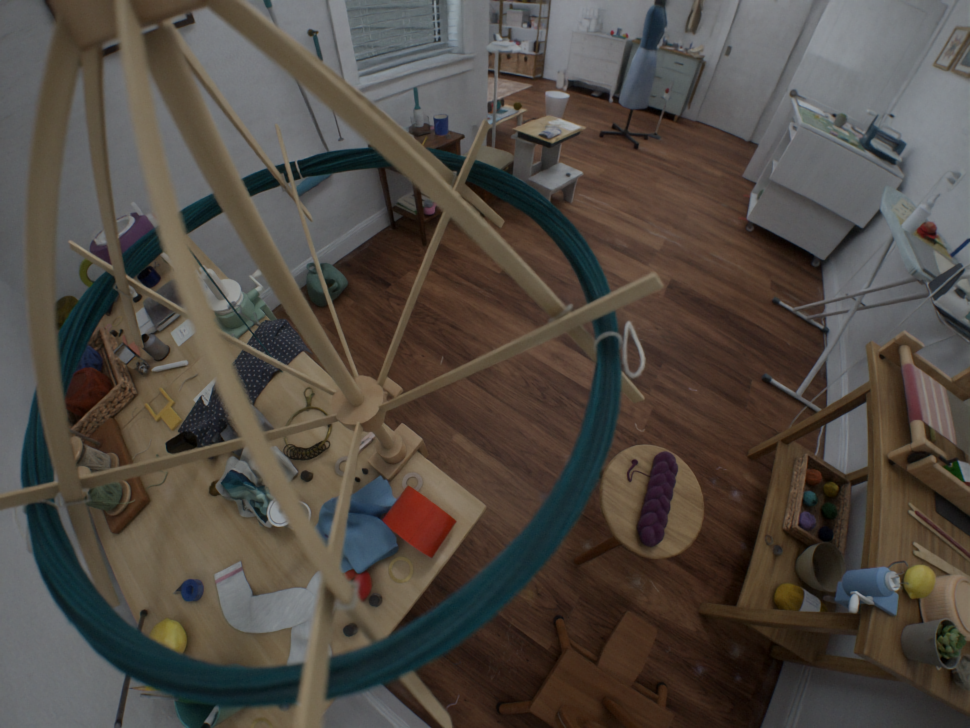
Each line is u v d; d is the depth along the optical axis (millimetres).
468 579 1057
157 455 566
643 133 3208
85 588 120
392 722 708
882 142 1450
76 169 747
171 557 459
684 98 3442
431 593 1029
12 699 151
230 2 92
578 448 170
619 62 3582
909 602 365
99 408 569
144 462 196
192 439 567
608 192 2503
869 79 1620
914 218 820
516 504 1209
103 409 578
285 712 346
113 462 516
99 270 956
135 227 742
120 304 822
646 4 3179
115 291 264
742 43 2870
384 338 1656
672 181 2686
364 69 1472
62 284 856
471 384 1508
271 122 1249
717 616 858
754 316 1760
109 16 68
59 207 751
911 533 438
